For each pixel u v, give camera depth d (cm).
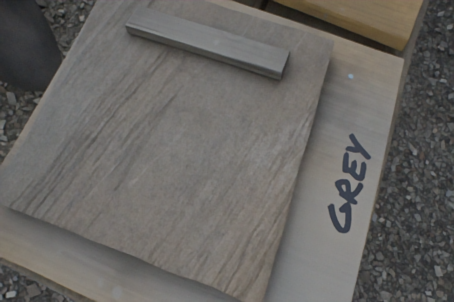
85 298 34.5
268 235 30.0
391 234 83.1
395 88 37.2
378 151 35.0
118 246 29.5
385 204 85.4
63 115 33.2
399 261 81.2
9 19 80.2
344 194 33.5
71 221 30.2
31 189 30.9
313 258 31.7
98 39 36.0
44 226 32.2
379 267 80.9
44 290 77.8
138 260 31.4
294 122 33.4
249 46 34.4
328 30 44.9
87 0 102.5
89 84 34.3
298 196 33.4
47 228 32.1
